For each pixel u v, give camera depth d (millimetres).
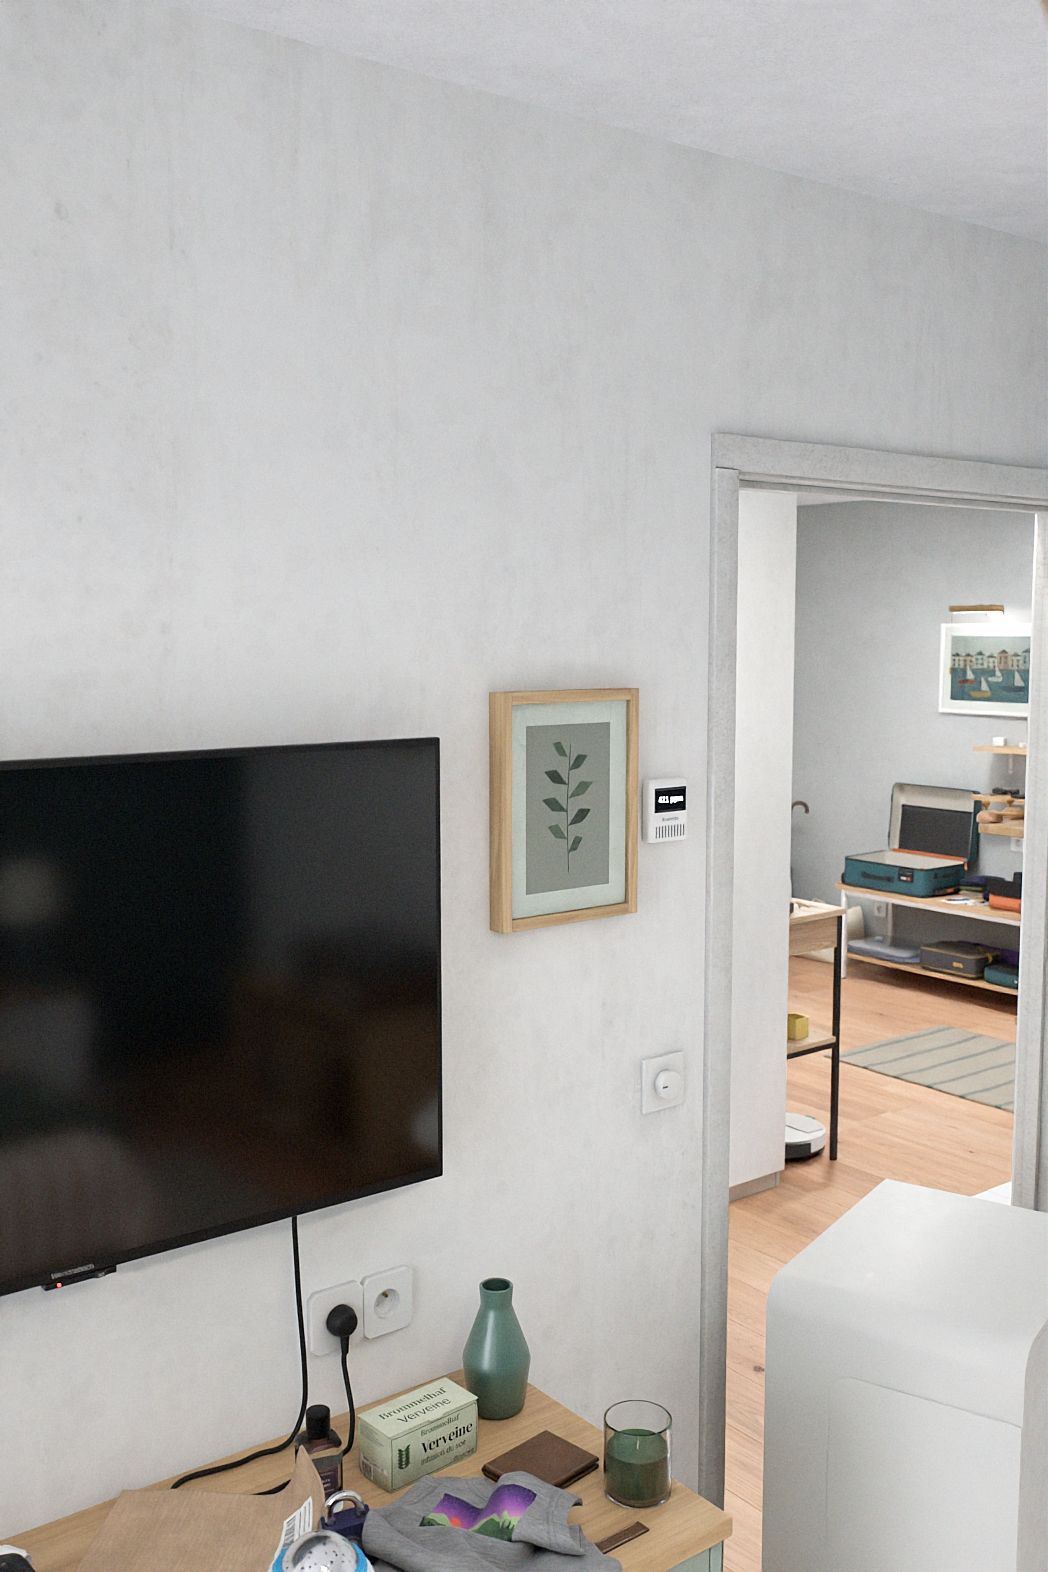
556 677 2016
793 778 8448
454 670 1911
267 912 1689
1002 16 1638
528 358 1942
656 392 2083
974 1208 2414
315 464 1763
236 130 1667
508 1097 2026
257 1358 1817
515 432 1939
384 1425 1732
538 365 1953
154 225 1618
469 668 1926
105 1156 1593
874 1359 2062
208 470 1681
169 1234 1648
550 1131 2077
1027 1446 1976
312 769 1709
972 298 2498
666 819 2134
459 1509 1663
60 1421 1667
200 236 1651
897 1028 6731
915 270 2402
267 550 1734
